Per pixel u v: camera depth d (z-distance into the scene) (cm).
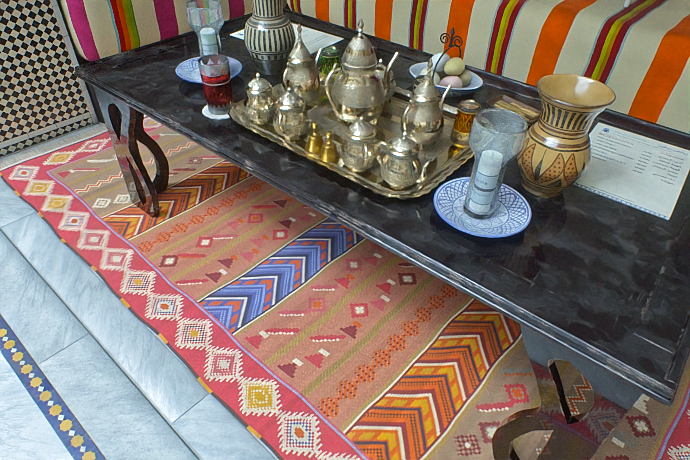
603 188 95.3
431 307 130.8
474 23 174.5
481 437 103.9
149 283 134.5
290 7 233.9
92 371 119.4
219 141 103.5
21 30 166.1
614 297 73.8
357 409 108.0
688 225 87.0
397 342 121.9
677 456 102.0
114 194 164.4
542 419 83.3
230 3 215.7
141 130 149.9
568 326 69.0
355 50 98.9
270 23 122.2
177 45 144.7
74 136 192.7
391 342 121.8
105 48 184.8
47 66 177.2
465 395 111.3
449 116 115.6
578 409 109.4
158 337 121.6
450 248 80.7
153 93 120.5
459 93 120.8
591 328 68.9
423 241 81.8
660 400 62.4
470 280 74.8
